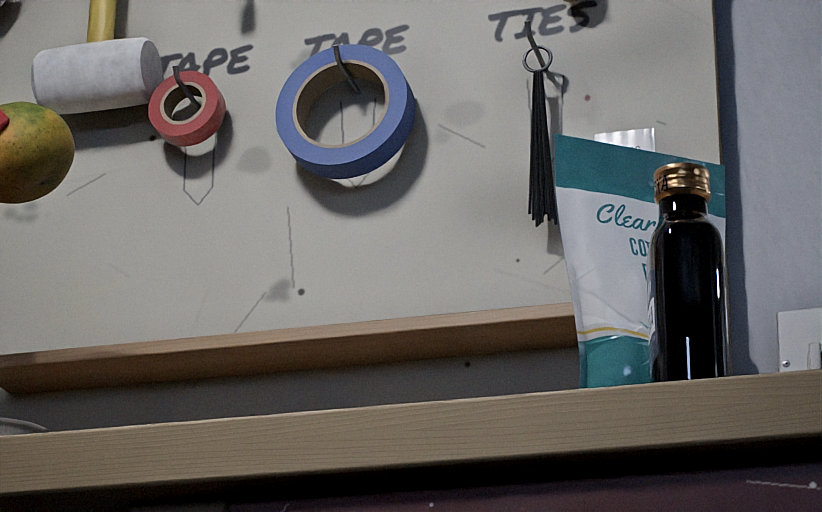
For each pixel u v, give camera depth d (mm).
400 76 1793
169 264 1844
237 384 1788
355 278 1792
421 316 1687
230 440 1201
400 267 1784
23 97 1942
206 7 1921
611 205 1337
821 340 1661
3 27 1974
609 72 1792
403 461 1169
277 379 1780
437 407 1174
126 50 1847
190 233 1848
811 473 1118
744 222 1750
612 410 1146
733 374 1709
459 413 1169
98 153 1900
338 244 1806
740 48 1803
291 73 1874
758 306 1723
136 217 1868
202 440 1205
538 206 1737
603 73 1793
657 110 1769
